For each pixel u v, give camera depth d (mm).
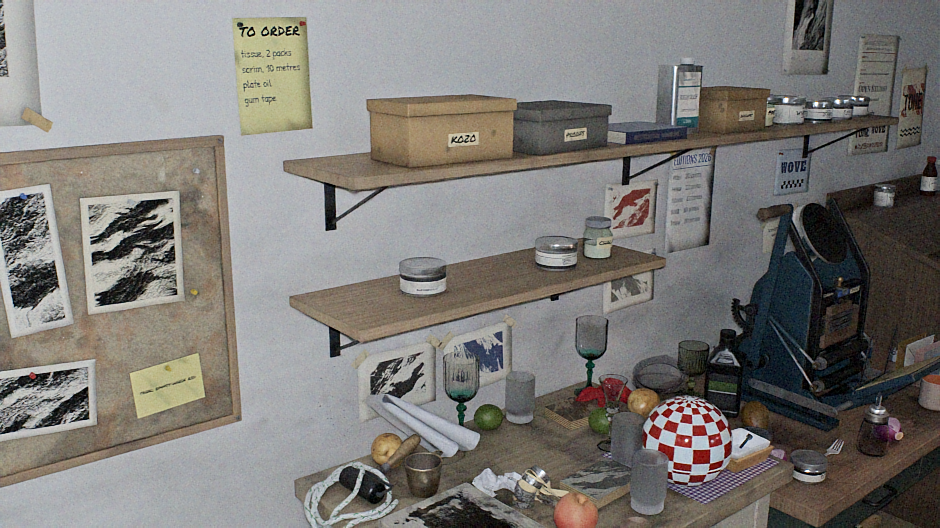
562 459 1908
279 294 1729
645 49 2265
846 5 2852
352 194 1790
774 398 2405
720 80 2494
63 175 1413
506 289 1794
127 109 1471
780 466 1876
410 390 1987
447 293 1764
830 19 2801
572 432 2037
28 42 1350
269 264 1702
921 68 3282
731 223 2671
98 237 1466
